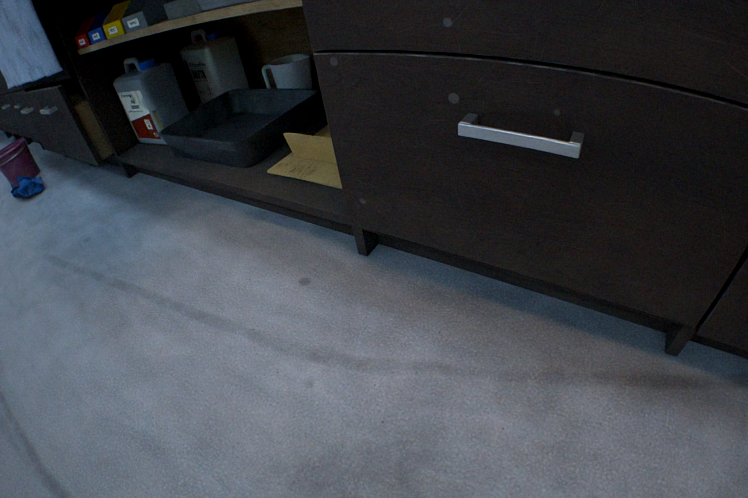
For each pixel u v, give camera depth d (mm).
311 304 663
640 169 344
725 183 297
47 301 765
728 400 414
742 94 242
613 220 398
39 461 470
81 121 987
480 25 339
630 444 411
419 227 578
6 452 479
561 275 491
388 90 447
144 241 879
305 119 974
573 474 402
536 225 463
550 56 324
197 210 942
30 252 945
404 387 528
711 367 457
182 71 1210
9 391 577
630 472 386
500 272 632
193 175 896
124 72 1032
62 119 1016
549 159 397
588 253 445
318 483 441
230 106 1143
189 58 1124
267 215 877
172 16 624
